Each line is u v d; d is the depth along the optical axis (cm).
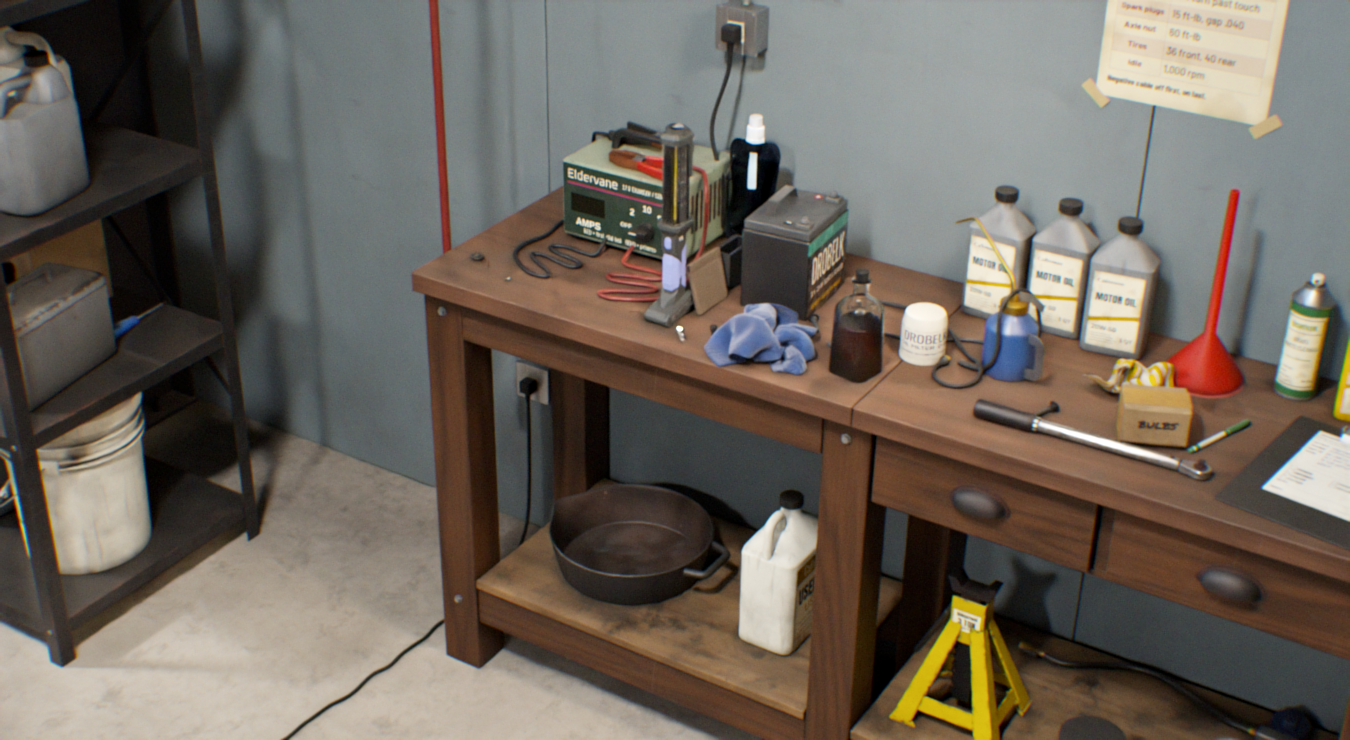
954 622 311.9
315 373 433.2
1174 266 300.6
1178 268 300.3
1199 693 327.0
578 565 346.1
